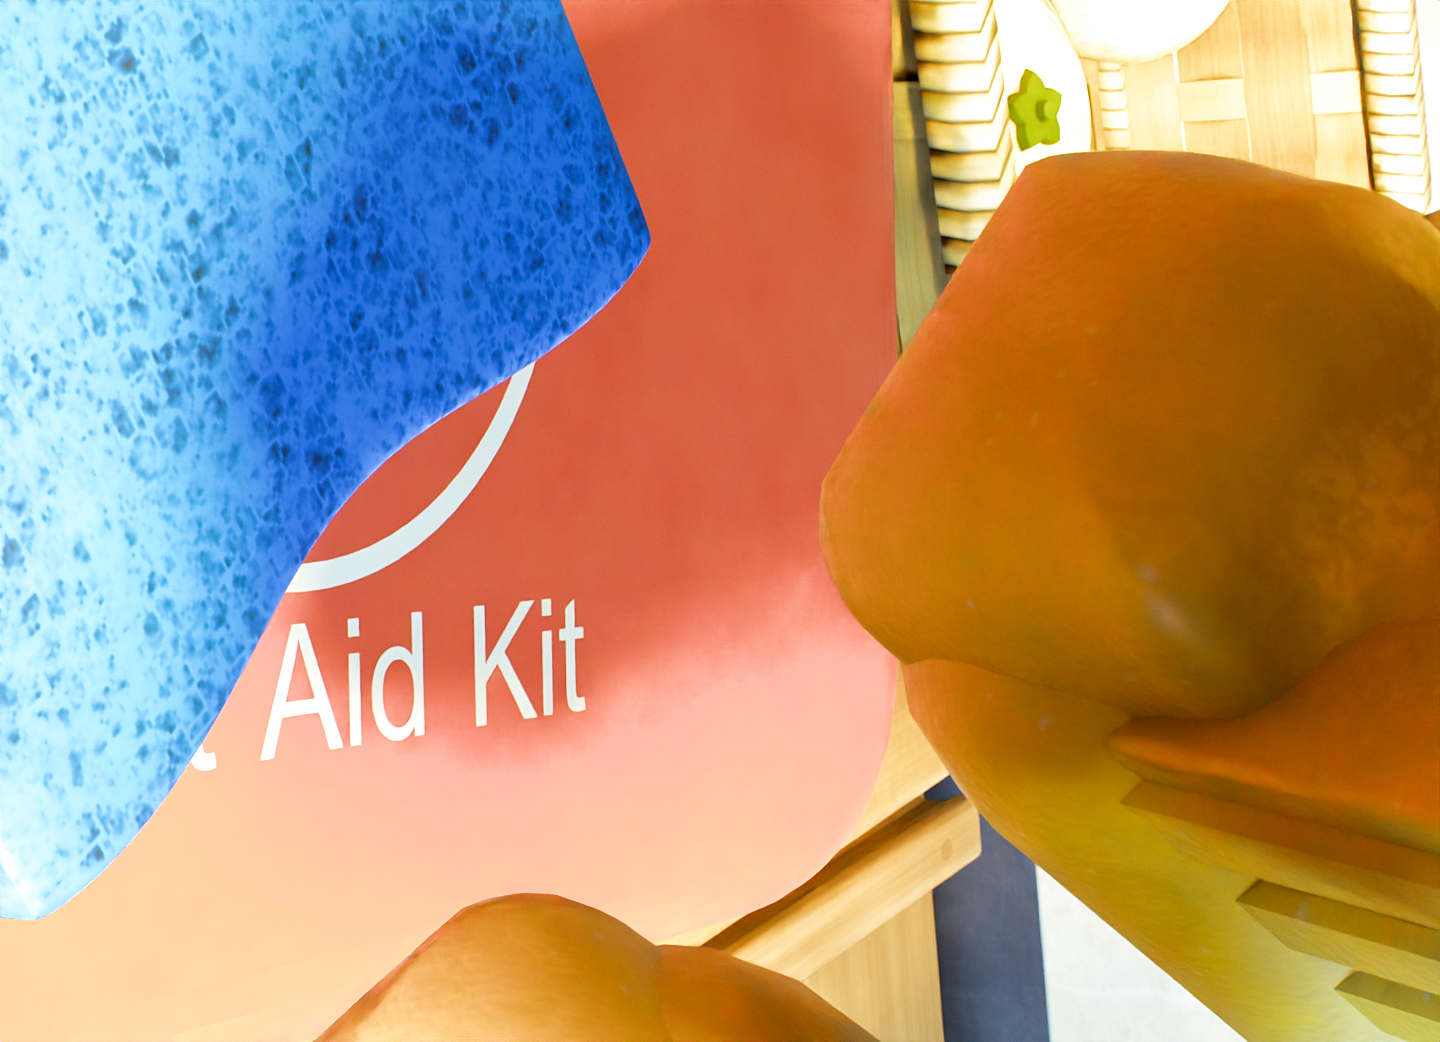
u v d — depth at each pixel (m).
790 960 0.970
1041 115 0.439
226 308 0.212
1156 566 0.063
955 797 1.090
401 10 0.228
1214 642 0.063
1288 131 0.574
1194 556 0.063
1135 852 0.070
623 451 0.304
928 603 0.069
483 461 0.283
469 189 0.236
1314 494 0.064
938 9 0.388
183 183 0.207
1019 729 0.069
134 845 0.242
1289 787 0.062
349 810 0.266
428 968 0.070
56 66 0.196
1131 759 0.068
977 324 0.069
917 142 0.407
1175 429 0.064
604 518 0.301
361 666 0.268
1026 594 0.066
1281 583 0.064
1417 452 0.065
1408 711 0.061
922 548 0.068
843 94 0.343
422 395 0.232
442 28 0.233
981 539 0.066
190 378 0.208
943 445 0.068
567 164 0.248
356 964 0.268
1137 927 0.074
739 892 0.329
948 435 0.068
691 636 0.316
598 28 0.299
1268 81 0.572
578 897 0.299
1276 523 0.063
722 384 0.321
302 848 0.261
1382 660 0.062
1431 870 0.060
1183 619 0.063
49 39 0.195
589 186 0.251
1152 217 0.067
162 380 0.206
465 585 0.281
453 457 0.279
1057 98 0.444
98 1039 0.239
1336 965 0.073
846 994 1.073
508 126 0.241
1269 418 0.064
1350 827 0.062
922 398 0.069
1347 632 0.064
